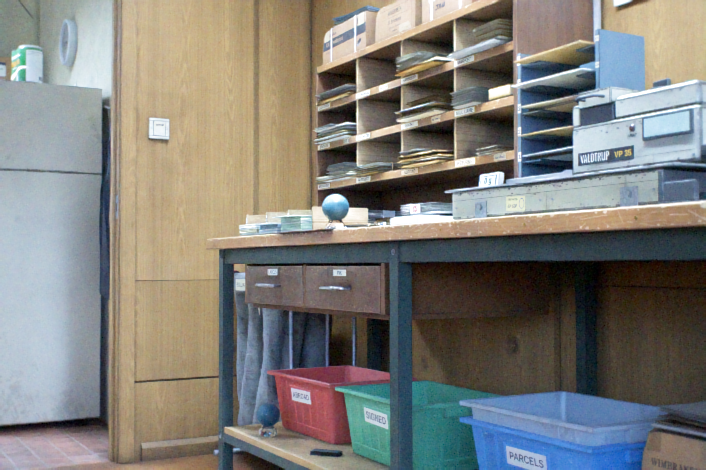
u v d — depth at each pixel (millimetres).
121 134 3570
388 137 3022
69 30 5091
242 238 2859
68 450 3788
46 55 5856
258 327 3456
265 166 3887
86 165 4408
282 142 3931
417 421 2332
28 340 4248
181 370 3673
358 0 3655
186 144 3716
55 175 4334
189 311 3699
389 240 2105
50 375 4291
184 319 3687
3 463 3546
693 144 1607
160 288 3642
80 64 5029
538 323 2689
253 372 3478
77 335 4359
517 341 2770
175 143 3693
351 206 3381
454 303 2309
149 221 3628
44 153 4312
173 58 3701
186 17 3734
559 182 1767
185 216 3703
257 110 3873
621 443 1814
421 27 2737
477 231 1813
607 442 1806
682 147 1628
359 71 3095
